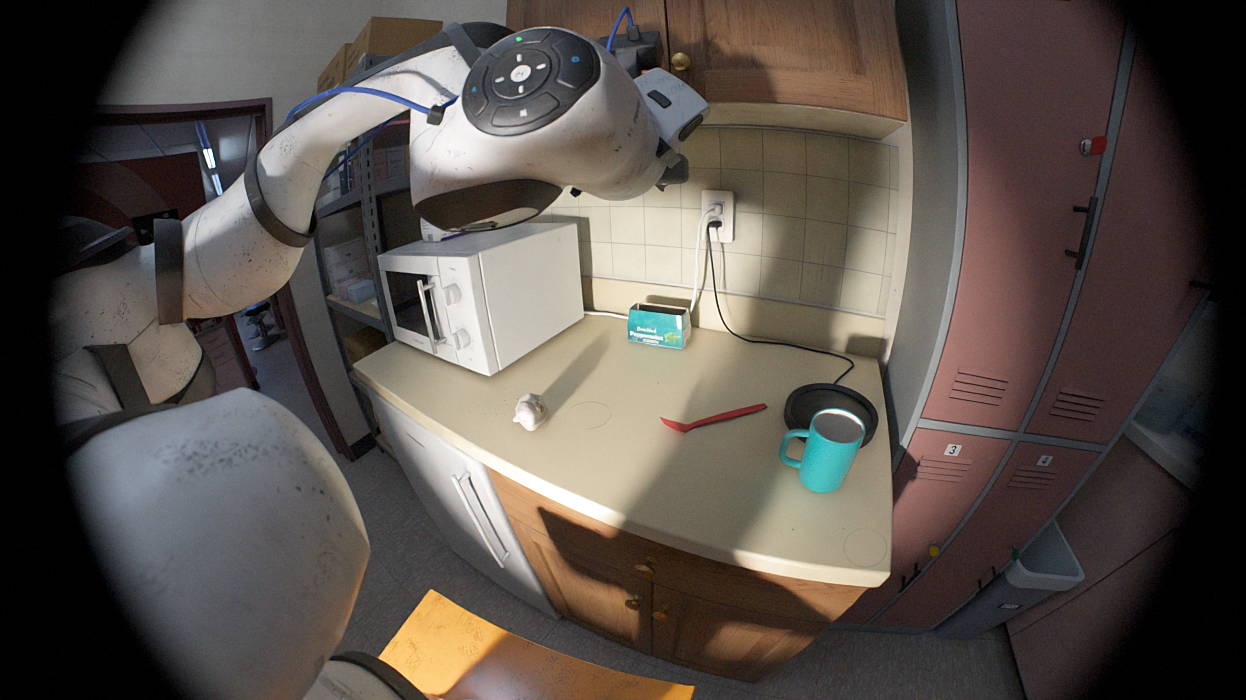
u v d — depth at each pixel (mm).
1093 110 157
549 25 532
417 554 1151
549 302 883
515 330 793
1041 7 144
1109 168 169
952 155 339
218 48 491
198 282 130
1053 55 162
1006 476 400
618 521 450
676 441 575
